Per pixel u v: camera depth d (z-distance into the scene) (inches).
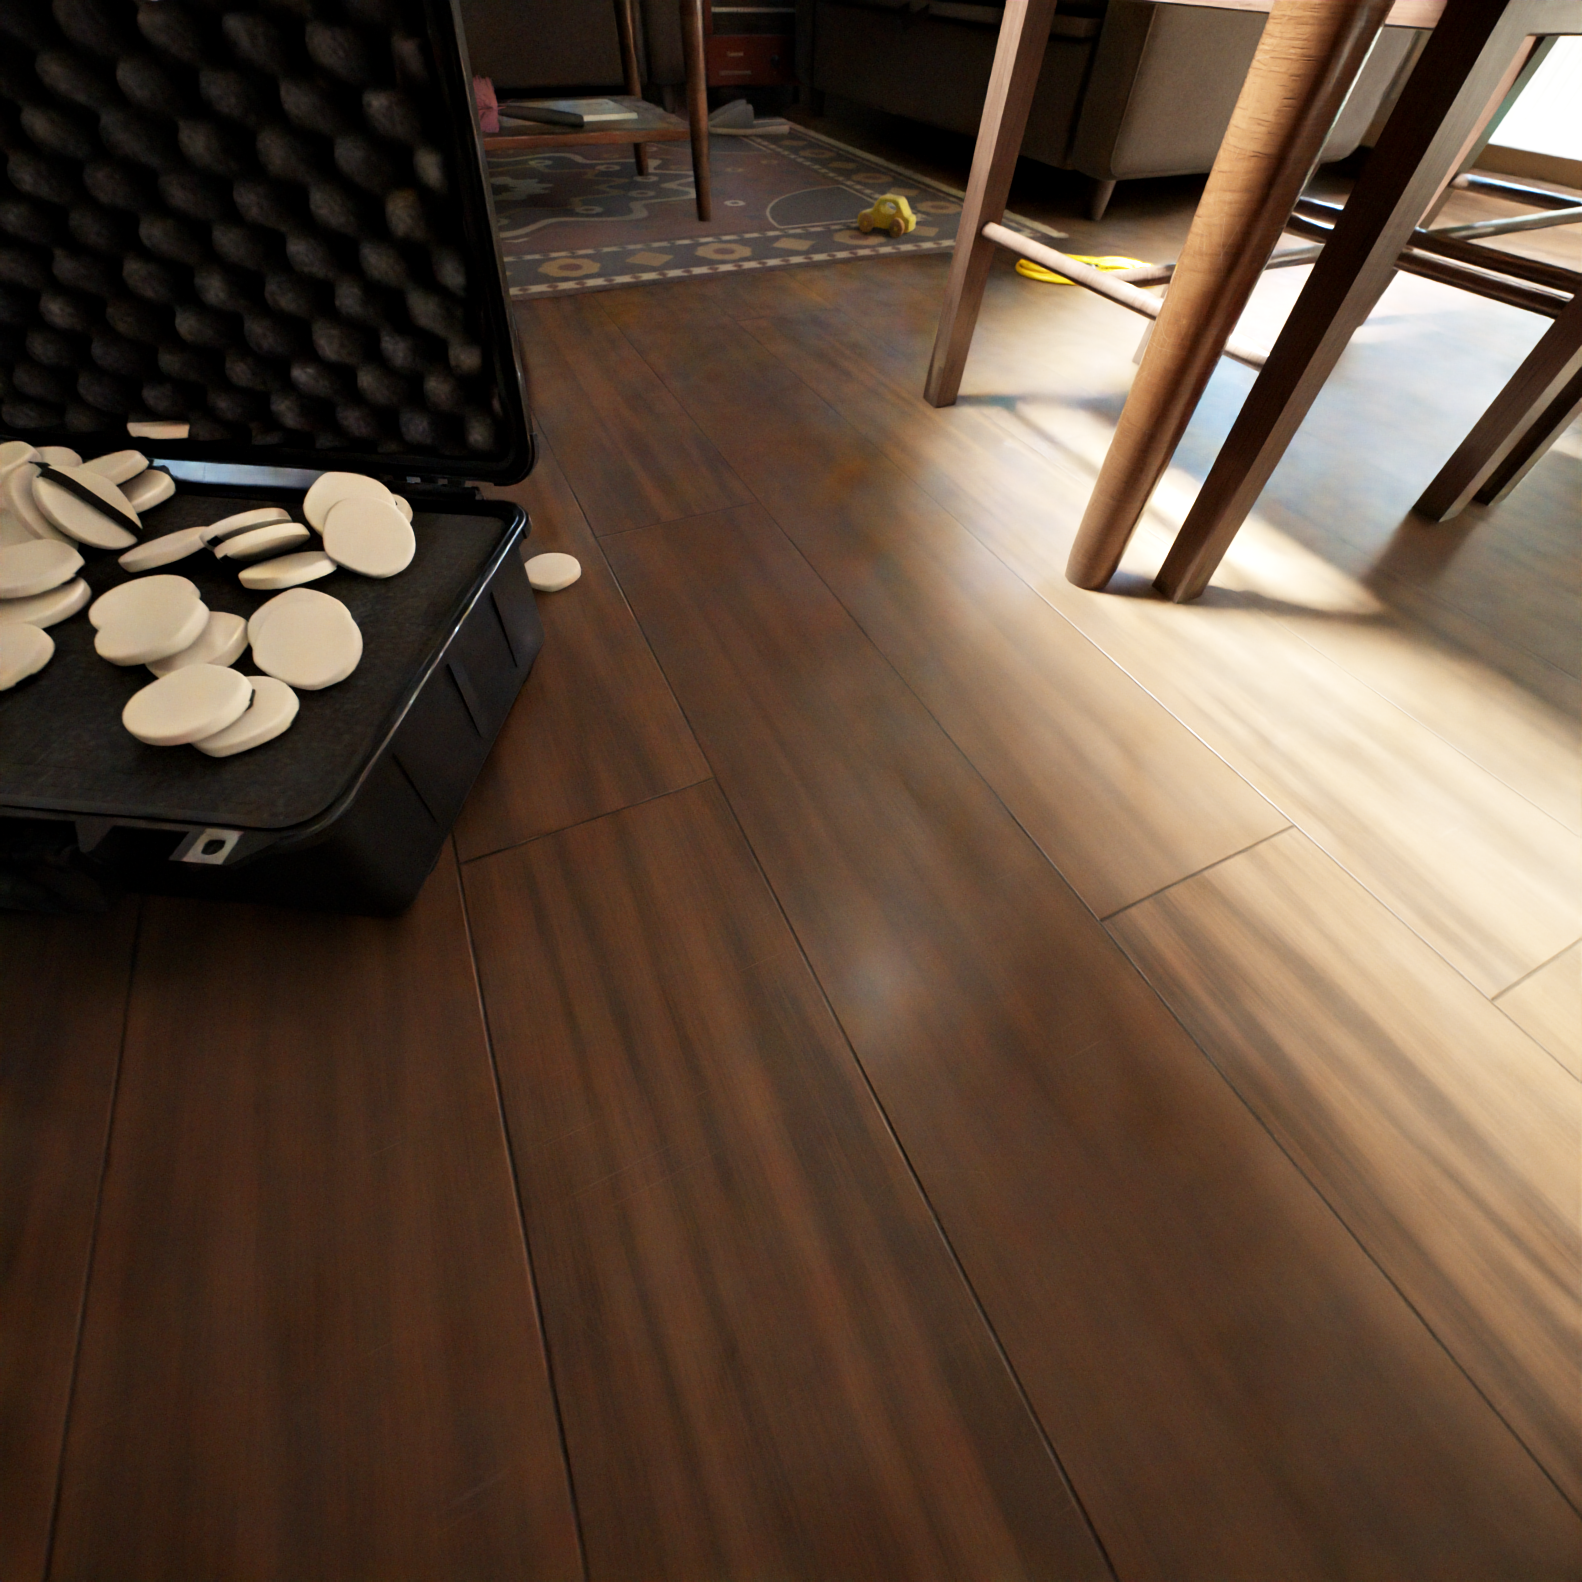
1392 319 47.93
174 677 14.15
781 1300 12.60
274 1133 14.12
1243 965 17.00
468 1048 15.28
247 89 16.04
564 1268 12.82
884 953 16.96
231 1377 11.74
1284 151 16.34
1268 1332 12.48
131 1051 15.06
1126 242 58.82
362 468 20.88
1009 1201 13.68
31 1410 11.42
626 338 42.10
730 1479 11.12
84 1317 12.20
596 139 51.97
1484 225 32.32
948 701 22.66
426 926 17.11
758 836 19.07
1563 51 59.95
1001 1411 11.72
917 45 72.91
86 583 17.23
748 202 62.90
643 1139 14.22
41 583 16.19
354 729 14.89
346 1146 14.00
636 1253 12.99
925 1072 15.20
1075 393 38.60
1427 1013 16.35
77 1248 12.82
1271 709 22.81
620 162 72.35
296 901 16.41
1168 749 21.55
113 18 15.56
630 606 25.42
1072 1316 12.56
